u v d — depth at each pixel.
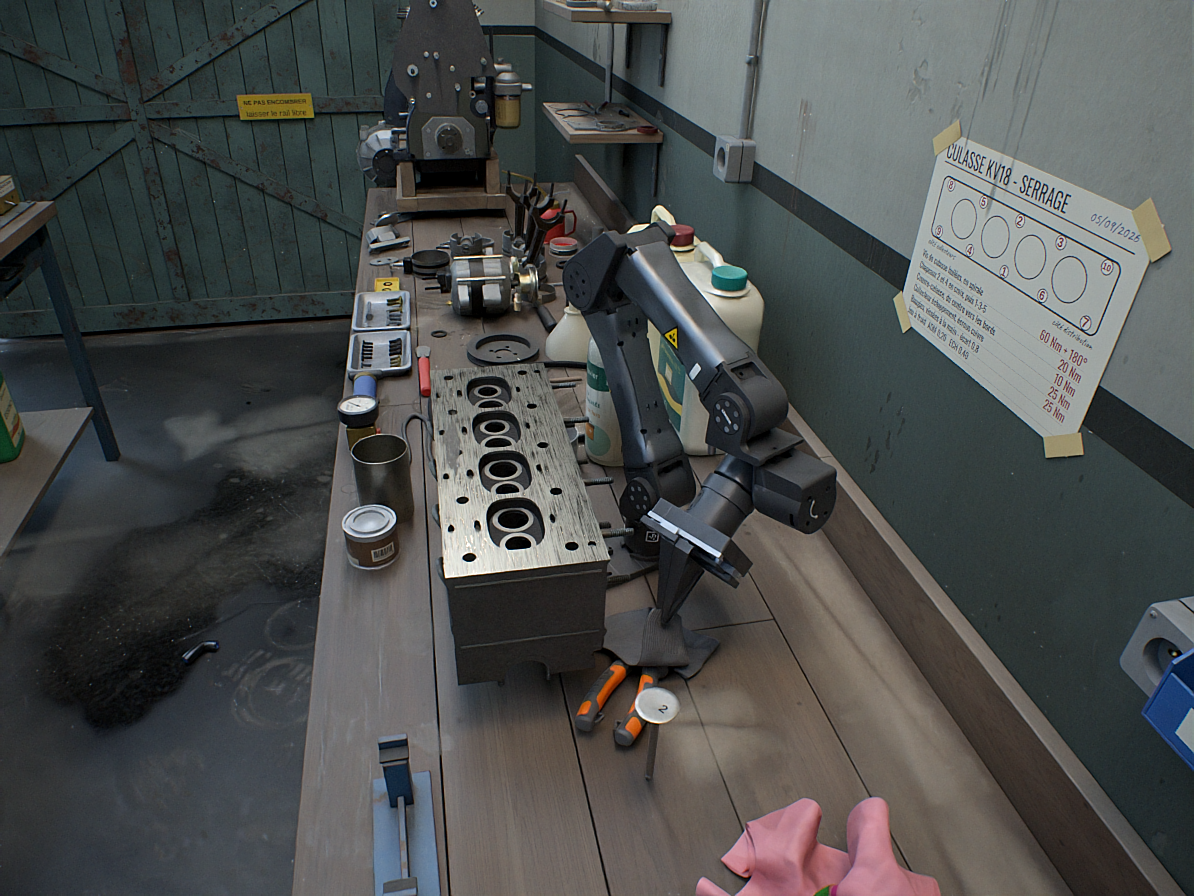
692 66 1.524
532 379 1.010
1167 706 0.403
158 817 1.632
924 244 0.860
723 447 0.815
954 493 0.849
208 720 1.848
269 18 3.059
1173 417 0.577
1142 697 0.622
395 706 0.835
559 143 3.016
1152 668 0.568
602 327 0.930
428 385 1.389
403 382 1.440
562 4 1.706
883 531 0.965
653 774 0.758
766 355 1.308
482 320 1.682
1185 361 0.563
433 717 0.824
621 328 0.923
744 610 0.972
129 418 2.990
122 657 1.998
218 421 2.989
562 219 1.813
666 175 1.748
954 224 0.807
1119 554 0.637
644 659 0.842
